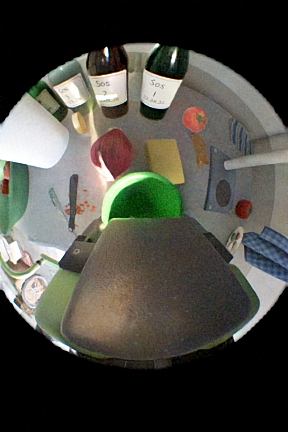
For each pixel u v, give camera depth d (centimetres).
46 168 14.8
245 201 18.8
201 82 9.8
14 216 9.3
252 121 11.9
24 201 12.9
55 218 17.1
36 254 92.7
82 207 17.7
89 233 6.3
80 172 16.4
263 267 11.8
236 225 24.2
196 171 19.2
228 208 20.9
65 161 15.5
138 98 13.8
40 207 16.0
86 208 17.8
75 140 14.9
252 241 21.4
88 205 17.7
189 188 19.6
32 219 16.0
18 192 9.9
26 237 85.3
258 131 13.7
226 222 23.0
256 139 18.7
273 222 14.9
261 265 13.1
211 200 19.6
